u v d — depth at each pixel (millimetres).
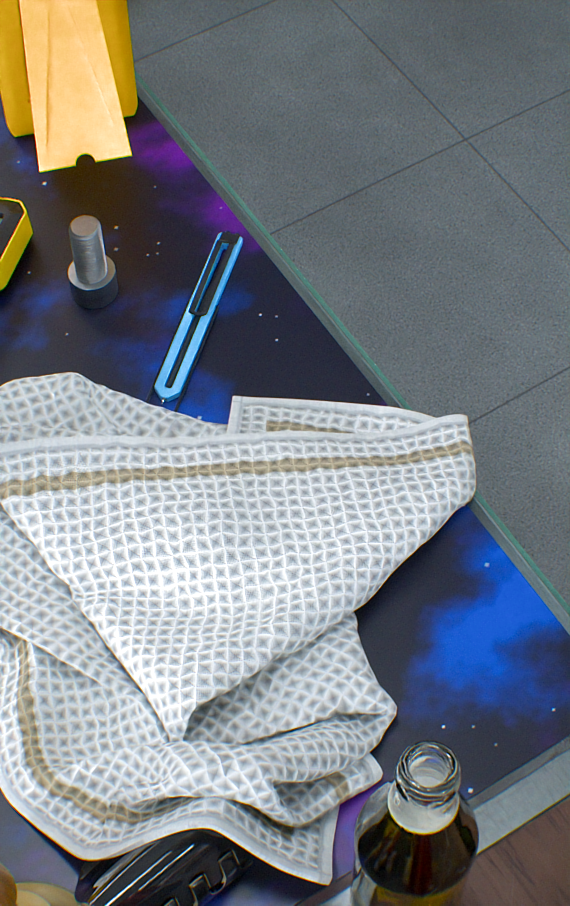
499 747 912
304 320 1066
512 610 956
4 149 1148
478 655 941
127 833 844
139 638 912
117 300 1076
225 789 836
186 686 883
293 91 2471
